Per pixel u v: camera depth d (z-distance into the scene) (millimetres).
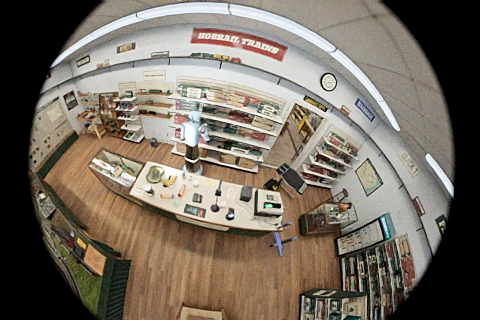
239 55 1663
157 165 1704
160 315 613
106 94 1731
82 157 1684
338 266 1881
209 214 1511
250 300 1282
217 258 1796
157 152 2960
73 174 1246
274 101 2298
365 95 1501
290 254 2108
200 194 1633
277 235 2245
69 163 1268
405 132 854
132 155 2597
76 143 1739
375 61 375
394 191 1340
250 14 605
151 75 1792
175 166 2870
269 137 2966
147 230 1675
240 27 1231
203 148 2892
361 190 2475
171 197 1446
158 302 797
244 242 2147
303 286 1543
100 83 1469
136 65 1509
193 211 1465
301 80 1885
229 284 1473
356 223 2276
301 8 332
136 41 1066
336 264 1931
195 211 1474
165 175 1670
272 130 2641
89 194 1352
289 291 1464
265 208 1576
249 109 2304
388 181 1585
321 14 298
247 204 1762
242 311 1084
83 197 1201
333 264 1936
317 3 209
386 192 1582
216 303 1134
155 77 1849
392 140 1538
